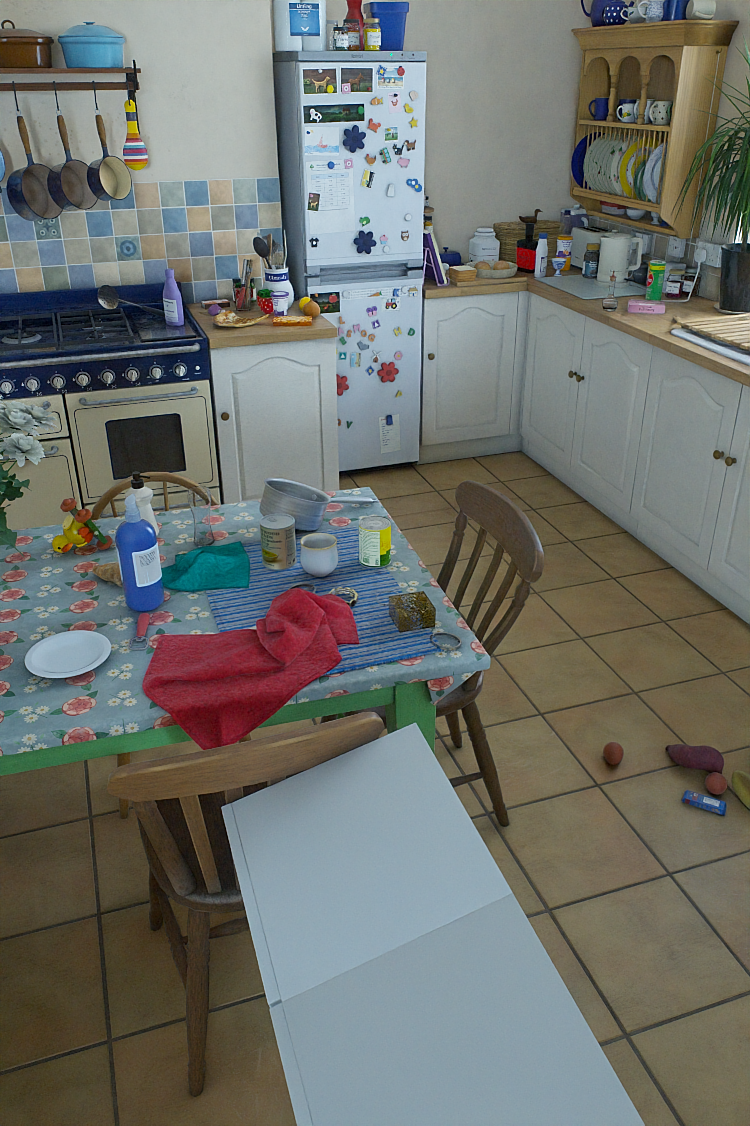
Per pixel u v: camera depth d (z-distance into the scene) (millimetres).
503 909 1196
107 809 2513
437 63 4358
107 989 2021
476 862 1268
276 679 1743
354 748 1530
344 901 1271
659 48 3773
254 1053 1886
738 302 3747
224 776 1434
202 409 3604
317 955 1211
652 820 2469
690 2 3647
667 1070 1851
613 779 2613
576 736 2782
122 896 2247
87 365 3385
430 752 1465
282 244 4018
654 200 3969
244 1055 1882
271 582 2082
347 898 1274
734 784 2536
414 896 1248
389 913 1236
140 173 3713
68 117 3542
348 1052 1091
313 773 1494
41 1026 1941
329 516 2401
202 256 3931
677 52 3674
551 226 4644
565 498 4332
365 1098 1041
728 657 3153
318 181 3847
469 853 1284
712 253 3930
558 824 2457
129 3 3440
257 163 3840
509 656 3163
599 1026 1937
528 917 2189
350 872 1310
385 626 1915
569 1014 1061
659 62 4092
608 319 3769
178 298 3593
